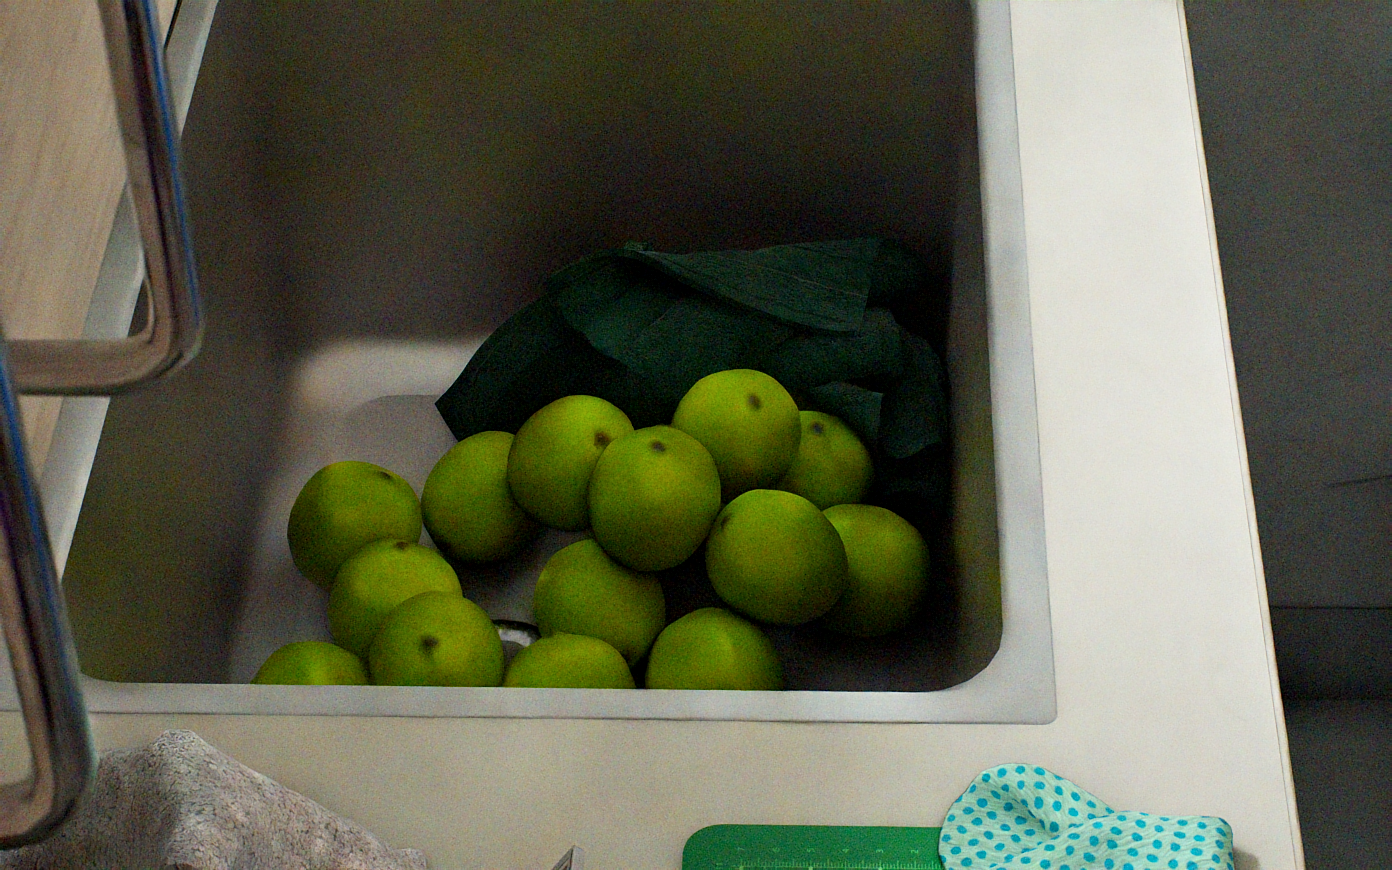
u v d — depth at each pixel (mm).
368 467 1596
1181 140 1467
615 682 1488
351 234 1707
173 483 1467
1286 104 2079
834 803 1162
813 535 1500
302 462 1691
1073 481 1291
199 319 431
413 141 1665
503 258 1714
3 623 351
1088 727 1188
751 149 1661
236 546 1608
